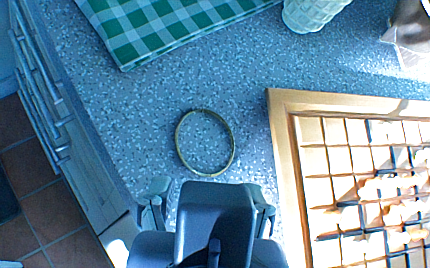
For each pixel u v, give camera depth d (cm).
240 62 42.3
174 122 37.8
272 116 39.6
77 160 76.3
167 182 22.9
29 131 119.6
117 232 73.8
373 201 41.3
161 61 39.2
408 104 47.2
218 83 40.6
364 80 48.0
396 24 46.5
